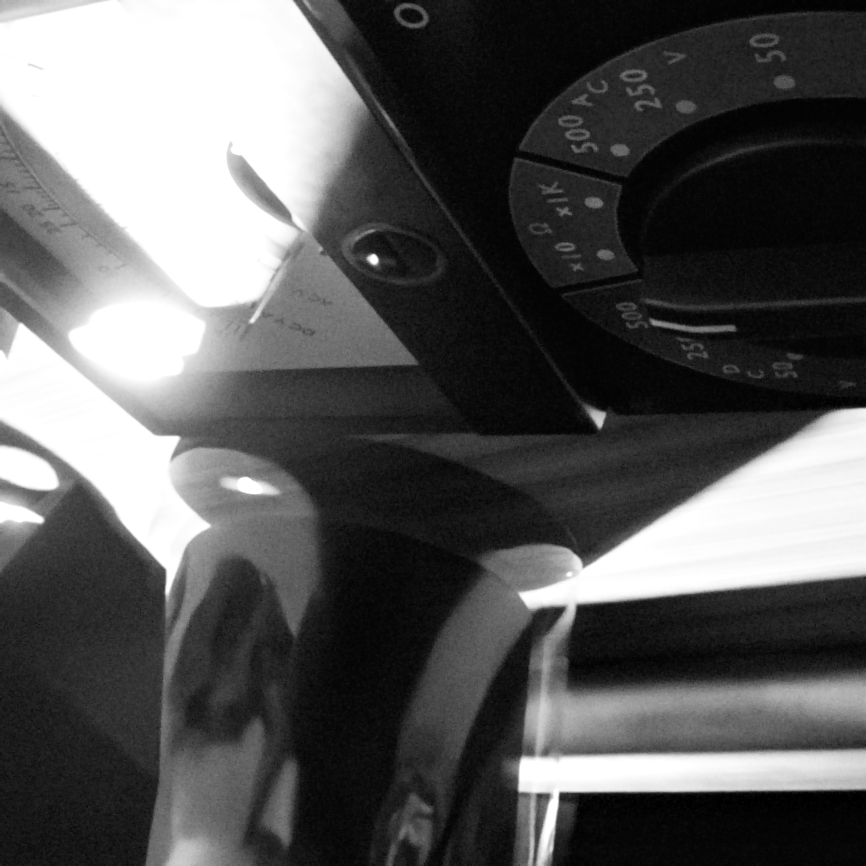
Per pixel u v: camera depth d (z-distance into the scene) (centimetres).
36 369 20.8
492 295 11.4
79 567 9.3
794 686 23.8
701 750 24.7
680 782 25.7
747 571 22.6
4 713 8.3
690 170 9.7
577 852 507.6
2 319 16.4
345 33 9.3
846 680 23.3
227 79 9.6
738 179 9.7
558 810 453.2
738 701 24.4
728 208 10.0
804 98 9.1
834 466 18.9
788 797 389.9
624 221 10.7
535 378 12.4
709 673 25.1
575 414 12.9
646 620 25.3
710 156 9.6
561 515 22.0
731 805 408.6
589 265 11.3
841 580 22.2
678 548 22.3
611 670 26.6
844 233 10.0
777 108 9.3
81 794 8.7
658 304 10.5
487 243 11.1
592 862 519.2
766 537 21.3
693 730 24.8
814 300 10.0
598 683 26.5
